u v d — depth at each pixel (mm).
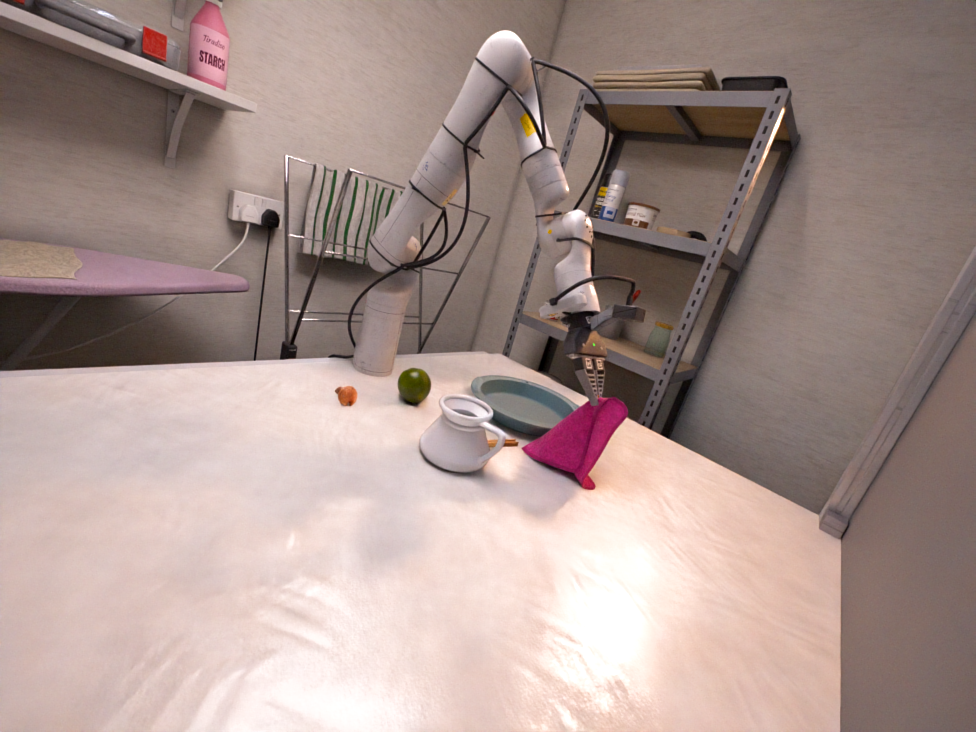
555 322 1685
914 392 783
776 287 1430
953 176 1159
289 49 1222
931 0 1173
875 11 1247
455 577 482
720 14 1509
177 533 438
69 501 439
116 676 310
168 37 1035
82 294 821
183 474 520
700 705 414
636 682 419
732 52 1489
